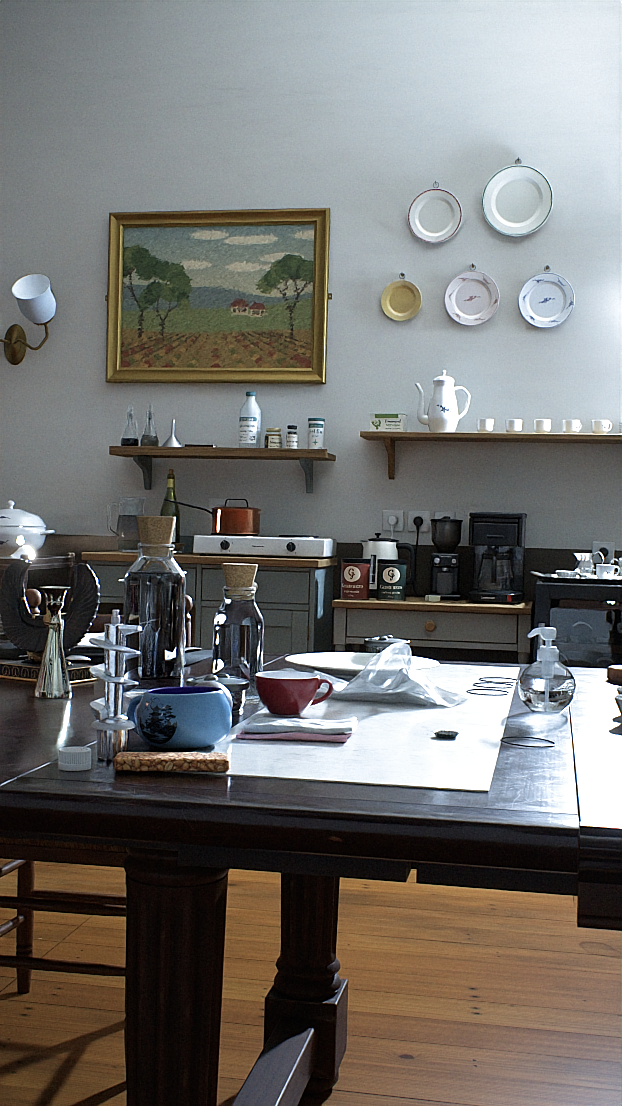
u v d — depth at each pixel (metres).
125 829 1.176
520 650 4.367
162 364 5.035
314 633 4.552
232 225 4.965
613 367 4.715
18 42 5.129
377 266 4.873
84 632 1.961
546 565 4.777
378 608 4.428
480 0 4.778
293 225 4.923
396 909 3.365
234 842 1.156
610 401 4.720
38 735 1.504
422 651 4.873
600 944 3.122
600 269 4.716
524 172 4.741
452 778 1.299
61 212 5.110
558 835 1.101
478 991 2.782
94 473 5.107
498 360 4.794
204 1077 1.420
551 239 4.748
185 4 4.994
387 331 4.871
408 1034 2.535
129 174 5.053
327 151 4.900
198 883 1.400
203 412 5.016
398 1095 2.260
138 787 1.224
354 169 4.882
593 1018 2.644
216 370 4.983
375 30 4.855
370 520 4.900
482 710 1.798
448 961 2.970
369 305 4.882
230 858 1.280
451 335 4.826
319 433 4.807
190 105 4.999
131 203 5.054
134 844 1.351
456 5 4.795
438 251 4.828
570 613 4.665
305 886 2.228
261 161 4.950
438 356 4.837
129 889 1.420
